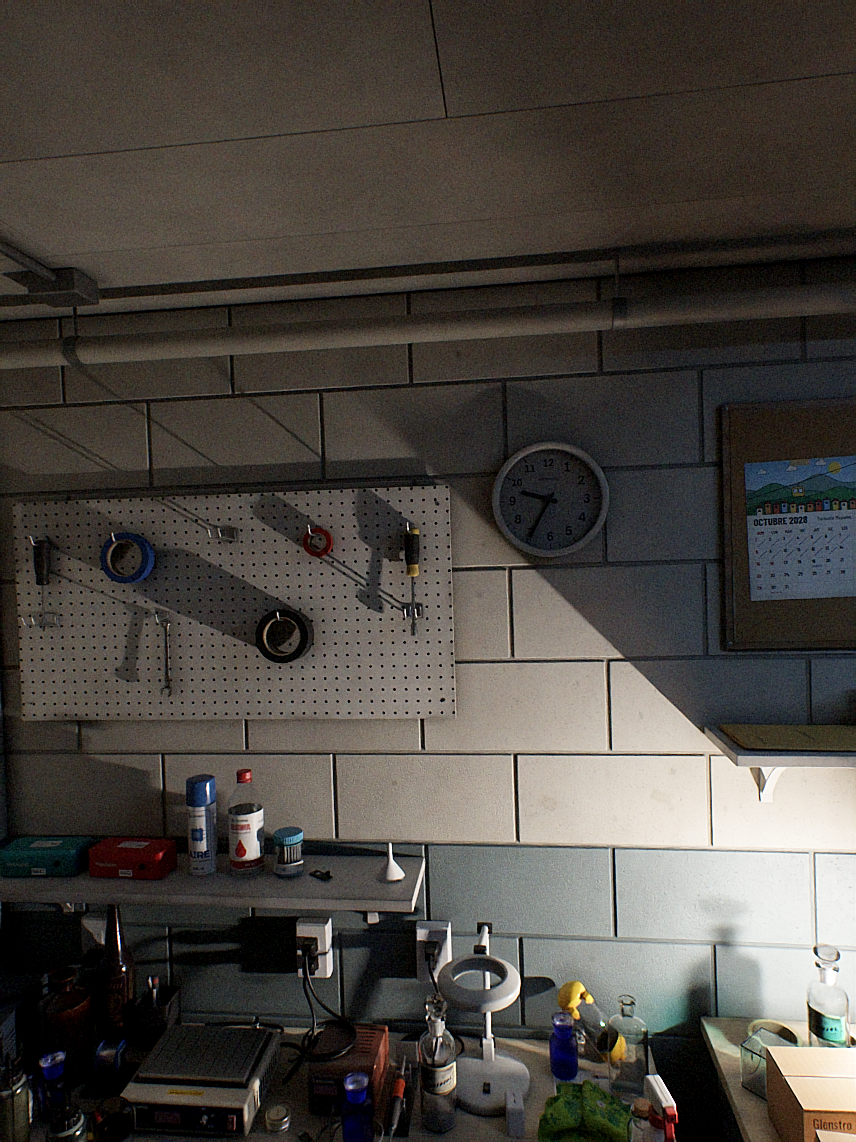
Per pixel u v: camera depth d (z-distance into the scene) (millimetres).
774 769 1427
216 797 1651
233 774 1644
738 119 972
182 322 1624
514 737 1565
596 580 1534
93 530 1641
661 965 1544
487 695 1569
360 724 1605
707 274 1487
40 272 1352
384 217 1217
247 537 1599
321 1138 1332
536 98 910
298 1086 1461
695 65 860
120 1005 1586
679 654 1518
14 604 1695
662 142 1020
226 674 1615
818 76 891
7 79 848
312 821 1626
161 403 1637
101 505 1637
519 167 1072
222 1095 1356
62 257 1342
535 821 1566
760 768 1502
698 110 948
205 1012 1675
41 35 779
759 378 1482
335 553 1576
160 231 1245
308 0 740
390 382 1573
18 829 1713
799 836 1501
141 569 1590
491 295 1540
